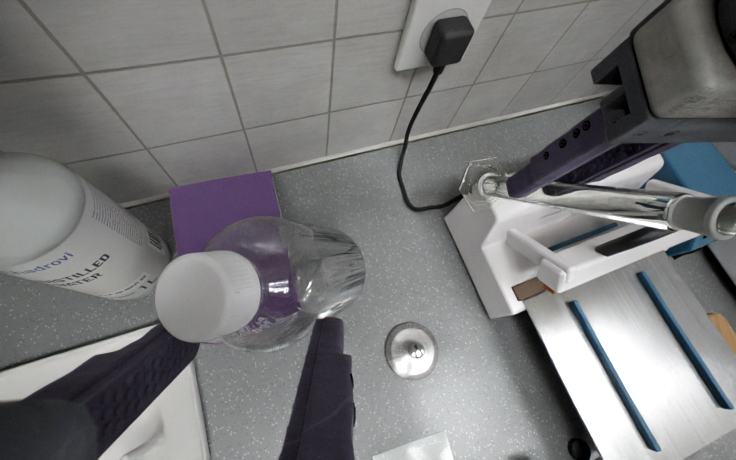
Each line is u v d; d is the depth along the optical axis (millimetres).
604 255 325
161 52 263
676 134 148
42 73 250
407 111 455
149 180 402
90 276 297
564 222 437
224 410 373
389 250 462
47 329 375
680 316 412
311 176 482
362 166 499
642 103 136
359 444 381
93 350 370
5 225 223
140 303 396
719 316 463
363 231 466
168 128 337
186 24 250
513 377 430
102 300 392
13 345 366
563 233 432
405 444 387
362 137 477
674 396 378
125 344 377
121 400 91
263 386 386
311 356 103
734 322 503
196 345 135
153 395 106
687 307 418
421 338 422
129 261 326
